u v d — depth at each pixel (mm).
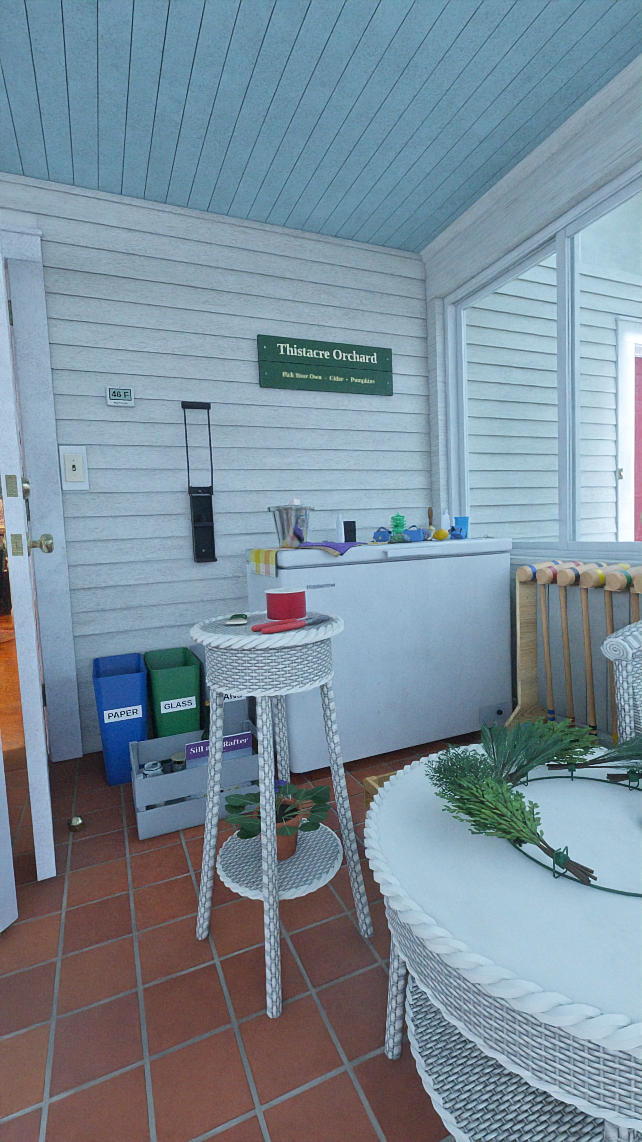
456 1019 587
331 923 1201
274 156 1970
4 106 1685
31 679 1345
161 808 1577
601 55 1598
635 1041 451
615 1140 493
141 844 1545
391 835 764
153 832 1571
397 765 1981
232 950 1136
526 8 1441
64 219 2077
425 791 886
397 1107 814
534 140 1943
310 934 1171
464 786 774
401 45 1535
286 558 1795
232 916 1237
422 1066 724
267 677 991
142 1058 909
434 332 2699
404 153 1980
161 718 1961
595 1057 490
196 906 1276
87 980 1075
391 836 761
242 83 1640
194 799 1616
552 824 773
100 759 2158
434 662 2067
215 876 1385
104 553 2197
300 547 1887
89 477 2160
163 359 2250
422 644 2040
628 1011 475
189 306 2274
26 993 1051
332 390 2538
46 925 1235
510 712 2238
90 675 2199
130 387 2180
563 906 608
